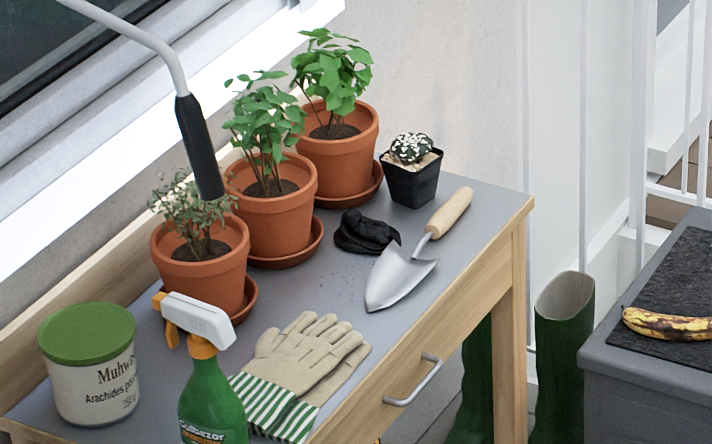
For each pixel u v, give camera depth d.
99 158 2.493
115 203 2.438
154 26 2.591
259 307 2.479
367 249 2.577
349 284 2.525
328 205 2.662
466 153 3.372
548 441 3.319
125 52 2.545
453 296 2.566
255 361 2.353
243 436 2.188
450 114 3.273
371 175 2.732
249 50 2.739
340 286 2.521
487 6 3.301
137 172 2.466
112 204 2.432
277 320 2.457
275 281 2.527
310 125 2.688
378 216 2.659
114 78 2.537
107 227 2.435
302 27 2.798
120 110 2.533
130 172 2.466
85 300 2.386
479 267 2.597
